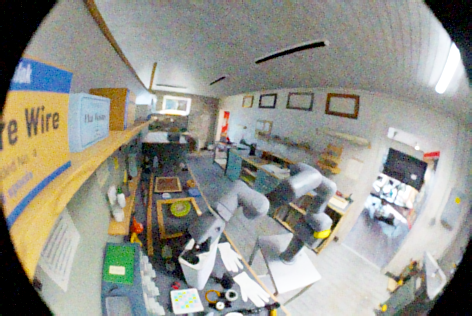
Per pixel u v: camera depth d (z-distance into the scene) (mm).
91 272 154
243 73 2493
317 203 574
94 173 360
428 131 588
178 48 1487
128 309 146
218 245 795
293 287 506
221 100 6241
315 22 651
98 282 159
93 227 279
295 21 730
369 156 1529
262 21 842
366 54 707
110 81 421
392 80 776
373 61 734
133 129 401
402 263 638
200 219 392
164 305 323
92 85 270
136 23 684
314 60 1320
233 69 2336
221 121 6476
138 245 418
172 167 1898
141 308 176
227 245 810
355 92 1616
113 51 328
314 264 1456
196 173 4005
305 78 2009
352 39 632
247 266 671
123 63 506
